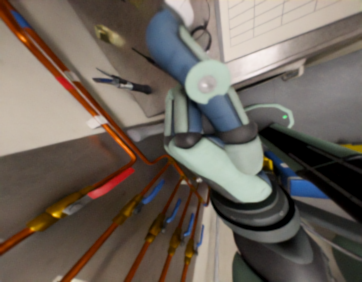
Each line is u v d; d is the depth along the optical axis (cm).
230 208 6.4
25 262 12.7
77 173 18.9
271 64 20.4
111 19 24.9
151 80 30.8
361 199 24.0
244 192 5.2
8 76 15.6
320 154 37.2
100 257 18.4
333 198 27.7
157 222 25.3
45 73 19.2
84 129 22.0
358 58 62.7
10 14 12.5
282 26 17.5
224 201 7.1
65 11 25.5
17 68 16.6
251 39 19.5
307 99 81.2
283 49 19.2
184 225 41.5
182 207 43.7
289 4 16.1
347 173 28.8
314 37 17.4
